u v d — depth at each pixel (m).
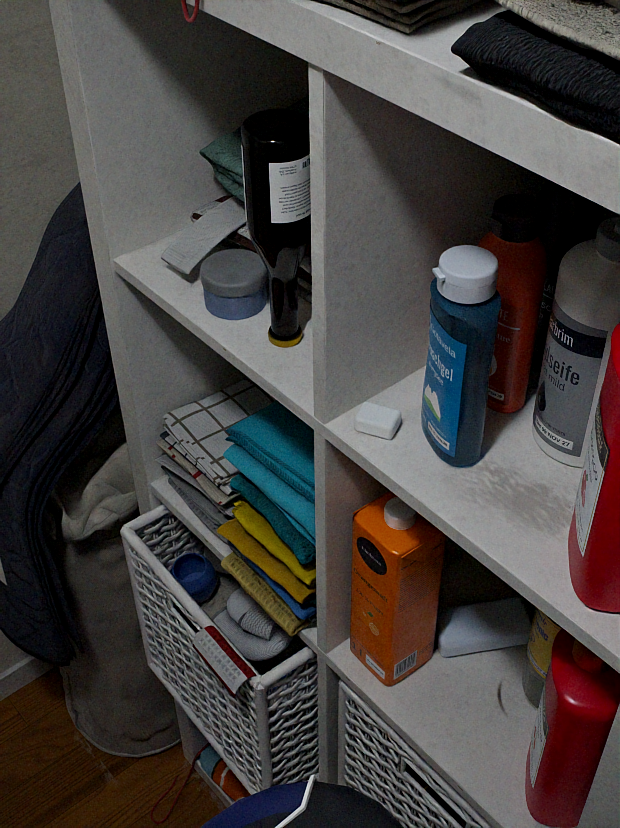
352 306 0.881
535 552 0.832
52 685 2.020
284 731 1.308
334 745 1.330
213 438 1.292
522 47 0.566
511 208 0.835
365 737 1.229
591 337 0.806
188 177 1.158
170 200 1.159
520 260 0.845
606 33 0.532
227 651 1.225
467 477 0.895
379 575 1.040
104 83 1.026
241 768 1.425
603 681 0.900
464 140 0.864
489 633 1.171
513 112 0.597
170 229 1.180
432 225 0.896
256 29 0.751
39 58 1.376
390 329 0.935
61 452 1.378
